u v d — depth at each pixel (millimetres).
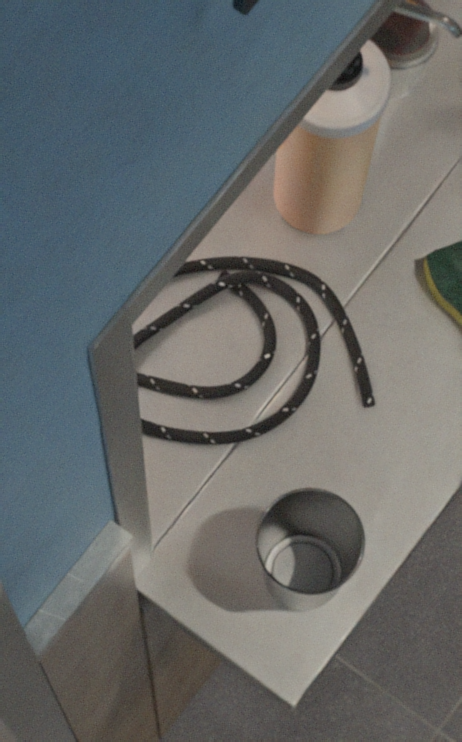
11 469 1090
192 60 905
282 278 1754
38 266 901
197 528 1680
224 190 1097
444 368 1728
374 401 1708
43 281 922
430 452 1703
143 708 2166
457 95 1814
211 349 1732
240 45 957
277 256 1761
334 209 1712
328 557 1671
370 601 1661
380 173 1788
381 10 1146
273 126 1110
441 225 1772
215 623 1653
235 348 1732
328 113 1541
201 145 1010
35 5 702
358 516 1561
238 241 1765
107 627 1592
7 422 1022
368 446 1705
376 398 1719
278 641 1649
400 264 1759
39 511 1214
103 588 1460
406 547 1676
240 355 1730
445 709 2576
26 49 721
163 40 851
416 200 1780
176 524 1681
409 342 1736
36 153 802
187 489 1691
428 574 2635
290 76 1078
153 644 1899
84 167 868
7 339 930
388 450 1704
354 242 1766
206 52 916
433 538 2651
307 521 1645
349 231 1769
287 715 2572
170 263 1092
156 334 1736
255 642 1648
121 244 998
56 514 1261
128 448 1305
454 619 2615
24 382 1002
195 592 1662
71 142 832
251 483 1693
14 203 818
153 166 960
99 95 824
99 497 1344
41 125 787
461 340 1737
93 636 1559
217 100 983
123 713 2040
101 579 1417
